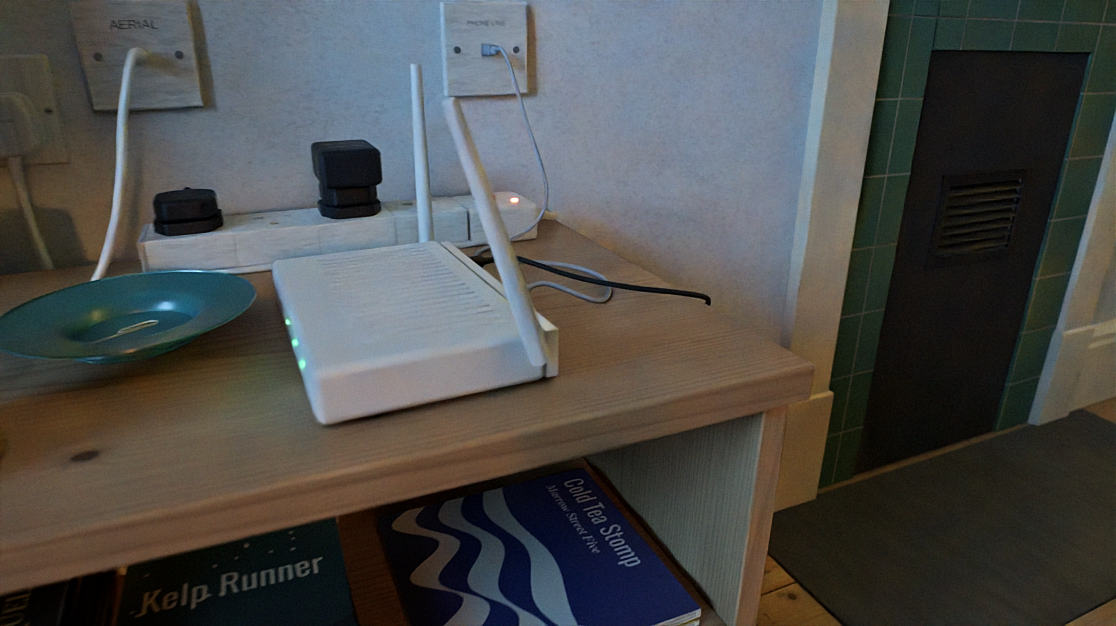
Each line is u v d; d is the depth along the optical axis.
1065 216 1.143
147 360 0.404
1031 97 1.018
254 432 0.331
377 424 0.339
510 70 0.636
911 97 0.917
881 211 0.965
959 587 0.915
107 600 0.478
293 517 0.301
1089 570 0.940
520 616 0.470
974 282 1.111
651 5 0.741
